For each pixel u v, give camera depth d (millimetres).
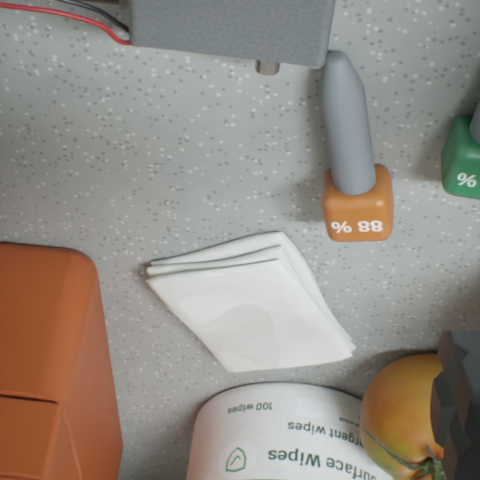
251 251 462
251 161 425
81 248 482
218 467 535
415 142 406
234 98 399
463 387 145
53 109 414
